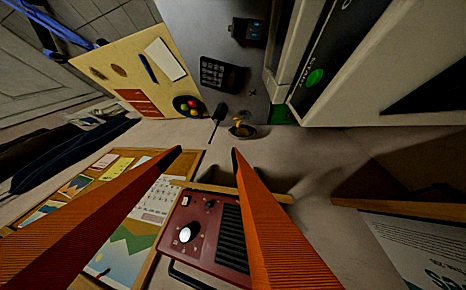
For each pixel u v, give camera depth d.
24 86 0.946
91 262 0.237
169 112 0.720
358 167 0.296
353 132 0.366
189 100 0.551
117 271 0.218
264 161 0.368
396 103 0.066
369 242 0.193
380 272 0.169
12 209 0.414
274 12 0.174
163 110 0.709
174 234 0.188
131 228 0.275
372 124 0.087
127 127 0.859
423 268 0.130
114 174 0.442
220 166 0.387
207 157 0.434
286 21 0.188
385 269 0.170
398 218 0.153
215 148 0.467
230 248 0.159
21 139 0.673
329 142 0.379
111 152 0.588
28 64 0.966
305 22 0.078
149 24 0.737
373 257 0.180
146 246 0.241
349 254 0.187
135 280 0.201
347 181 0.274
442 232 0.119
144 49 0.382
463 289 0.106
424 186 0.217
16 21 0.825
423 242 0.131
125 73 0.490
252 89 0.348
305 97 0.095
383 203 0.142
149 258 0.221
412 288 0.137
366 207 0.163
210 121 0.671
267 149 0.407
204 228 0.185
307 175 0.305
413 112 0.069
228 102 0.413
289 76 0.114
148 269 0.209
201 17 0.215
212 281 0.192
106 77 0.526
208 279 0.195
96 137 0.690
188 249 0.168
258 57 0.265
